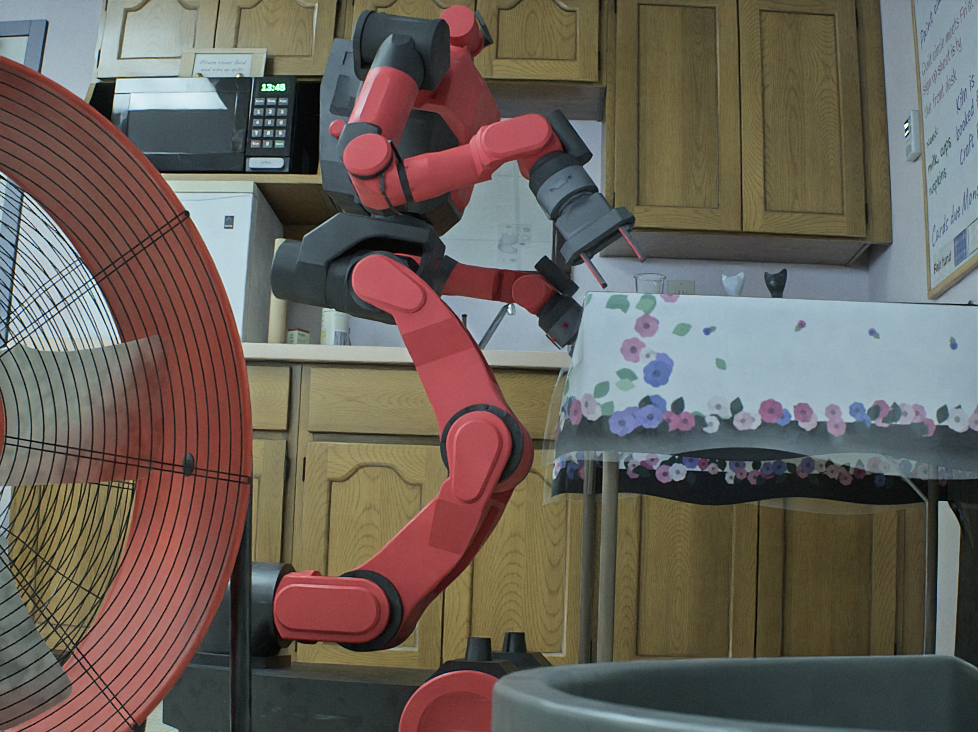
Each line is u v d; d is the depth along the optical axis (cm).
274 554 323.5
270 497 325.8
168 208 117.3
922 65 328.1
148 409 124.2
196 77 362.6
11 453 115.4
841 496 253.1
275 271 238.8
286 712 207.6
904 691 45.1
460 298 395.4
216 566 117.7
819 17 374.7
